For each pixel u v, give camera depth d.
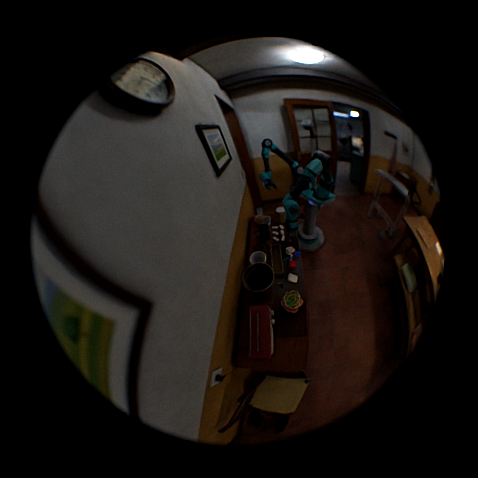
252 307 0.502
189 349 0.251
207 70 0.364
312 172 0.554
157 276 0.227
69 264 0.052
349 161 3.146
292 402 0.270
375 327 0.547
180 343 0.231
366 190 1.726
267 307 0.484
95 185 0.099
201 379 0.234
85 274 0.076
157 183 0.241
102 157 0.097
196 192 0.399
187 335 0.264
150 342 0.157
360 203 1.737
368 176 1.474
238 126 1.431
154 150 0.217
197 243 0.386
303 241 1.634
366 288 0.909
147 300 0.175
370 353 0.370
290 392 0.355
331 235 1.596
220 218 0.569
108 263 0.128
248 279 0.659
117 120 0.089
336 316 0.913
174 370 0.171
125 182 0.160
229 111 1.236
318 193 0.995
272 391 0.405
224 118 0.768
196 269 0.364
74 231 0.069
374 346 0.395
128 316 0.132
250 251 0.904
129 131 0.132
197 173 0.407
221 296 0.492
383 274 0.853
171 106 0.226
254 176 2.102
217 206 0.549
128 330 0.121
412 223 0.387
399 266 0.509
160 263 0.241
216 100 0.611
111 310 0.106
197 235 0.390
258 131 1.537
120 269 0.149
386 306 0.597
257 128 1.498
